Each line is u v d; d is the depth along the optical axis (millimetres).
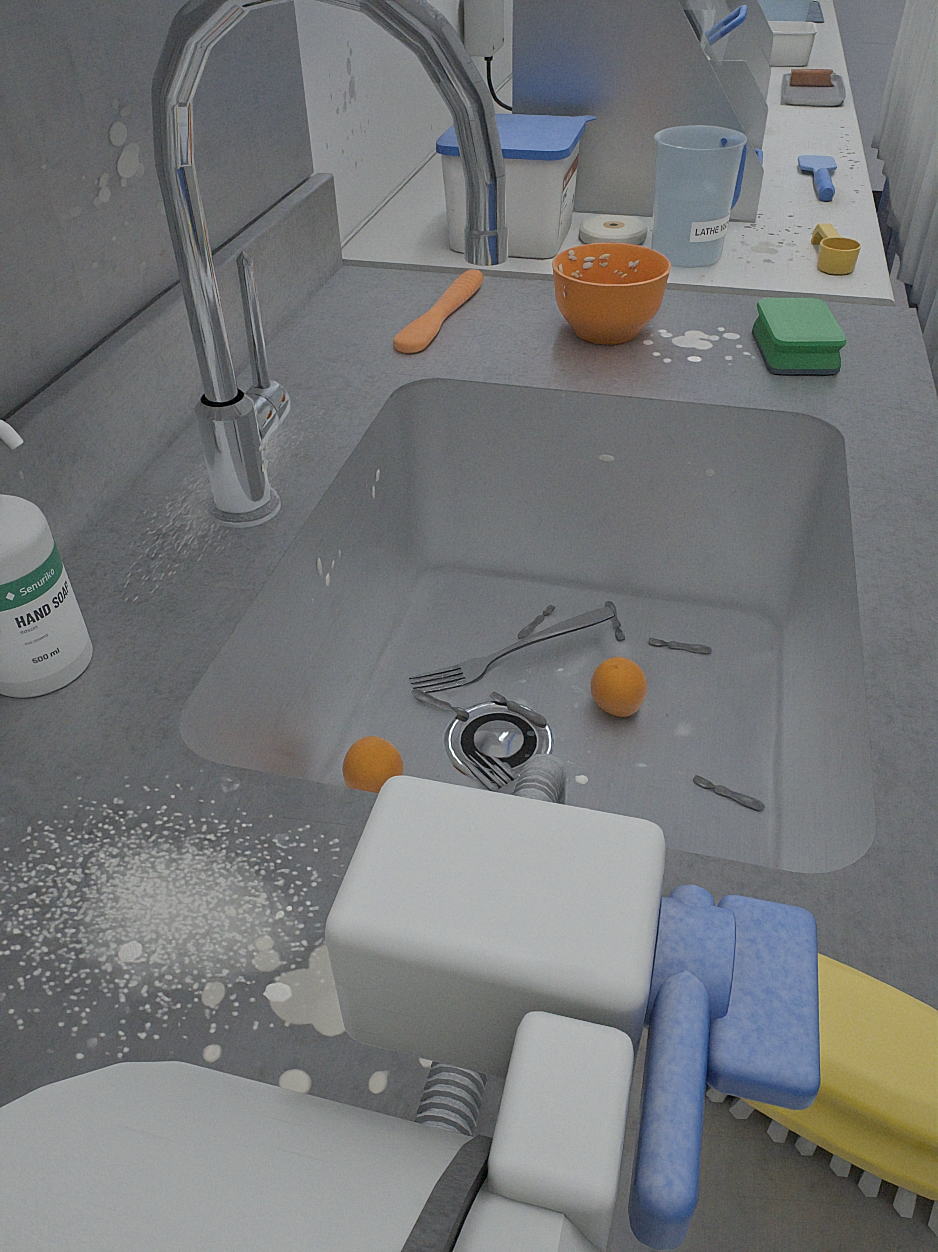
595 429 881
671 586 961
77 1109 124
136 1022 421
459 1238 112
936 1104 328
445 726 840
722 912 154
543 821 157
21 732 555
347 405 851
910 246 1291
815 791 648
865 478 743
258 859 485
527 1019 134
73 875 480
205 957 443
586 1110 124
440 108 1467
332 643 790
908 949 440
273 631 680
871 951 440
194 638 615
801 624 825
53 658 566
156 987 433
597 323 902
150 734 552
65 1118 121
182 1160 115
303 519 716
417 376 892
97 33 671
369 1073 402
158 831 499
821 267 1063
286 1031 416
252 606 644
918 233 1275
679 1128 130
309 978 435
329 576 769
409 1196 116
